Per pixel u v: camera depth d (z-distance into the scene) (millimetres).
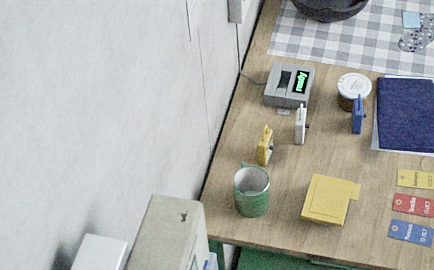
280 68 1984
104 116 1107
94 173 1105
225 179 1828
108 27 1061
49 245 981
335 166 1832
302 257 1720
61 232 1015
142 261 994
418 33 2092
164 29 1324
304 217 1696
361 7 2086
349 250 1687
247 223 1748
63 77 940
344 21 2141
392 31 2106
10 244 865
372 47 2071
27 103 853
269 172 1833
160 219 1033
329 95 1973
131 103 1217
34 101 870
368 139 1877
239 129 1920
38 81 872
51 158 945
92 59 1024
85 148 1054
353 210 1752
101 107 1089
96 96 1062
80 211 1073
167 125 1448
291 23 2147
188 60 1519
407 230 1706
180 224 1027
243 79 2025
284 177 1821
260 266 2418
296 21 2151
